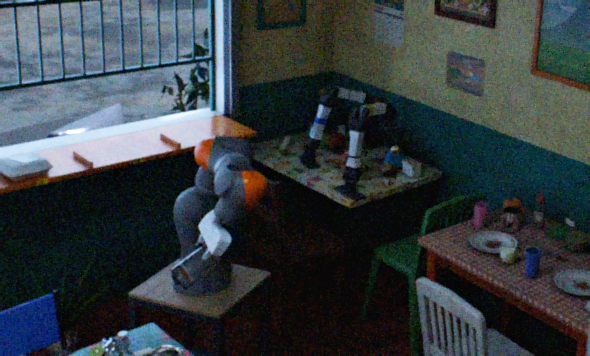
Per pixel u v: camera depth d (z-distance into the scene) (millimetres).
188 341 4297
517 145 4770
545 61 4542
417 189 5410
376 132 5367
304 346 4732
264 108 5524
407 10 5239
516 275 4032
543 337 4841
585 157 4455
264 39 5410
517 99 4722
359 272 5533
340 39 5737
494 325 5041
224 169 3232
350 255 4844
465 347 3711
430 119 5234
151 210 5133
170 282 3959
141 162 5019
